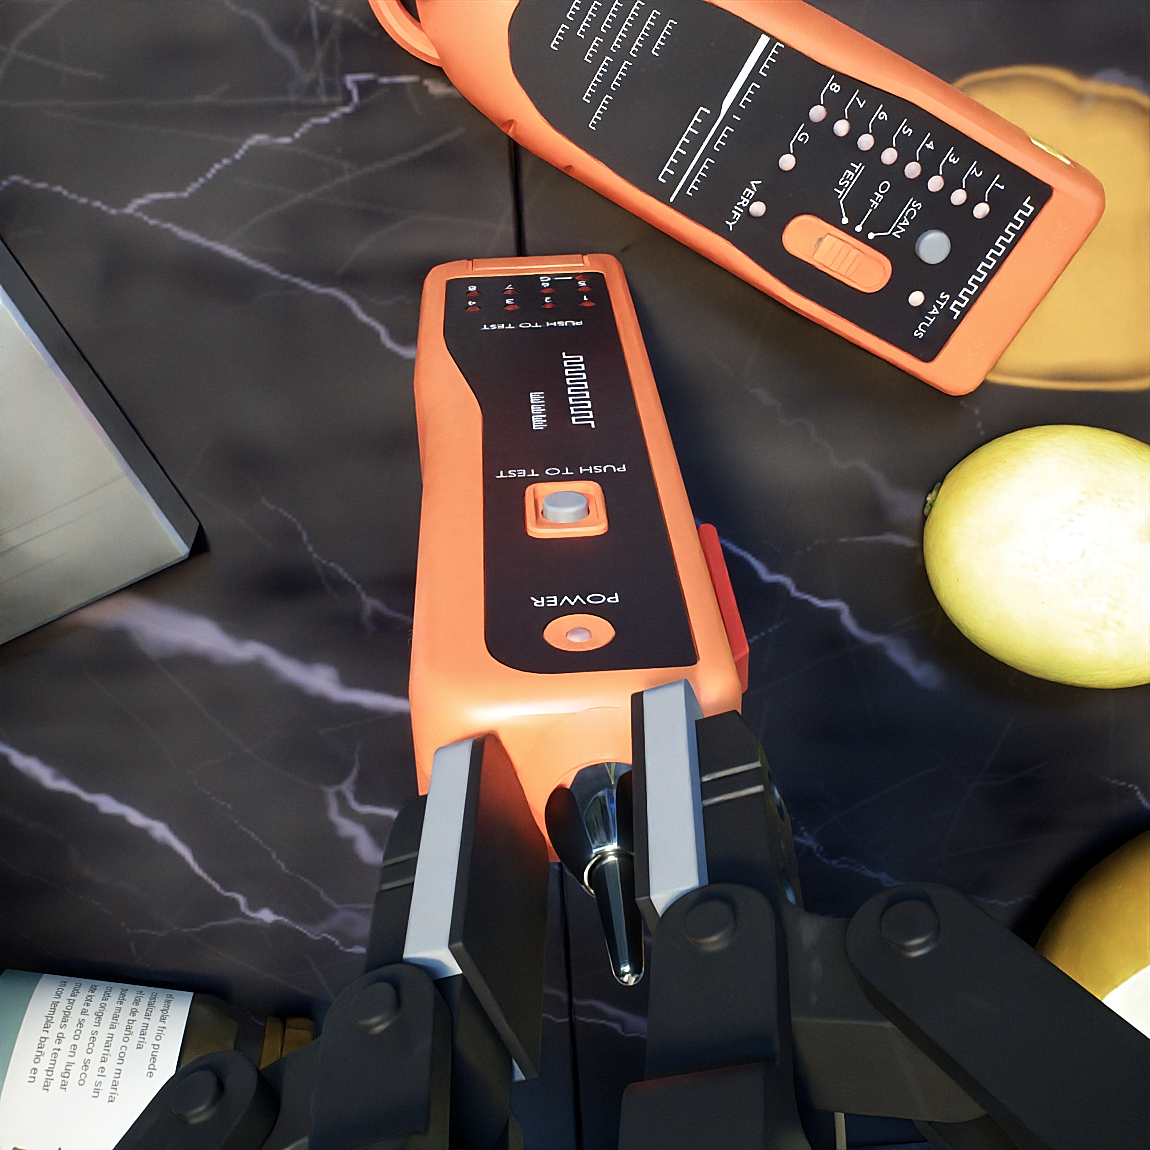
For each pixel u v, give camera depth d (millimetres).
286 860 430
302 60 323
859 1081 138
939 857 444
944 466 381
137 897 433
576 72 297
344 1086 141
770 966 135
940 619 403
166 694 400
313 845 428
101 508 352
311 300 349
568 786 183
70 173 331
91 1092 390
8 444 343
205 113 327
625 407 266
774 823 162
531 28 293
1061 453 341
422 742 194
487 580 213
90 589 363
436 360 289
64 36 317
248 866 430
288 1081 151
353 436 366
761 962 135
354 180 336
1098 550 330
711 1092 120
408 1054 141
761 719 416
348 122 330
